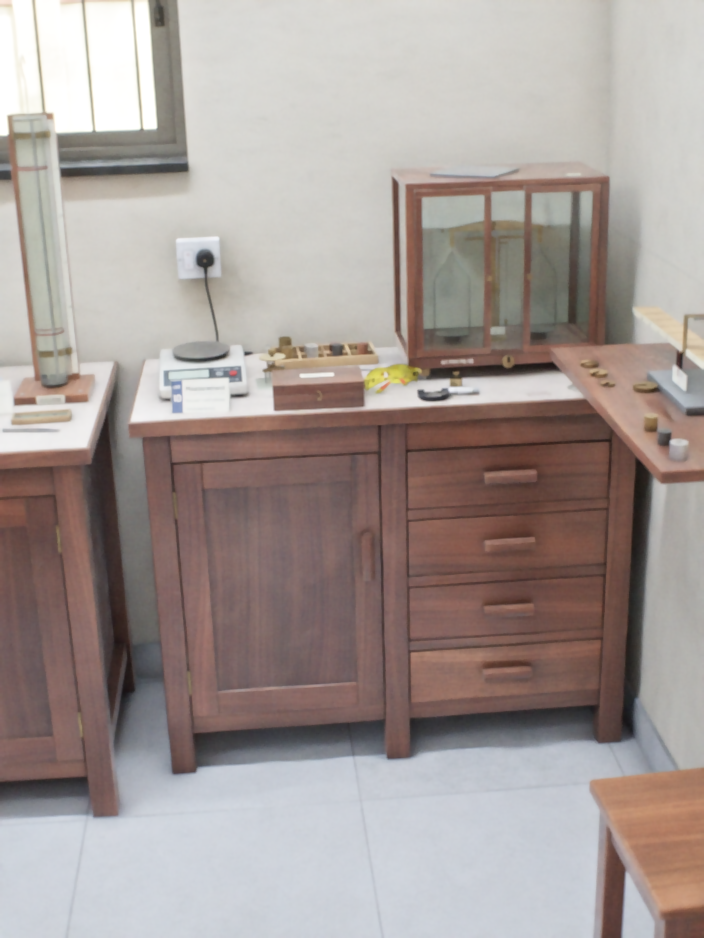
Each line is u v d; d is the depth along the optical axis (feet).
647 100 8.953
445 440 9.079
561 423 9.111
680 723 9.003
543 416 9.081
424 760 9.877
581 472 9.236
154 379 9.697
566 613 9.609
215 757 9.994
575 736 10.132
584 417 9.110
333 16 9.523
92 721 9.012
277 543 9.247
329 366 9.884
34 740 9.036
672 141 8.485
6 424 8.761
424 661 9.642
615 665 9.788
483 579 9.455
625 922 8.076
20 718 8.993
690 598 8.653
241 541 9.218
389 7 9.535
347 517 9.226
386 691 9.693
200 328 10.231
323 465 9.054
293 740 10.196
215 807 9.371
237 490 9.085
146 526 10.755
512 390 9.176
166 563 9.190
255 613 9.418
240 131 9.746
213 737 10.268
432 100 9.790
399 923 8.136
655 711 9.581
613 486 9.287
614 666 9.790
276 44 9.556
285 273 10.141
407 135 9.863
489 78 9.771
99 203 9.835
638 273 9.408
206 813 9.304
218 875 8.635
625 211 9.639
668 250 8.703
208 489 9.064
